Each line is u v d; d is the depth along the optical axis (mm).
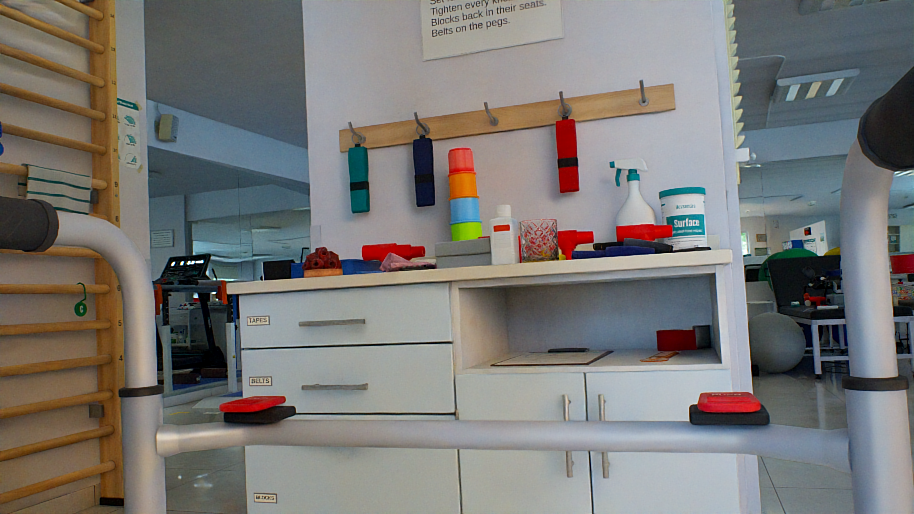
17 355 2506
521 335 1980
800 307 6056
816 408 4063
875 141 310
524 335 1977
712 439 468
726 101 2101
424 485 1579
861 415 398
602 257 1545
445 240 2074
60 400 2546
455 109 2078
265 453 1713
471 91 2064
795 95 6291
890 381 390
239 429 583
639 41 1914
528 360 1654
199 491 2918
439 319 1581
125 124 3075
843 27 4843
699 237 1698
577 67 1966
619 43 1931
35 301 2591
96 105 2852
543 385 1501
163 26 4233
